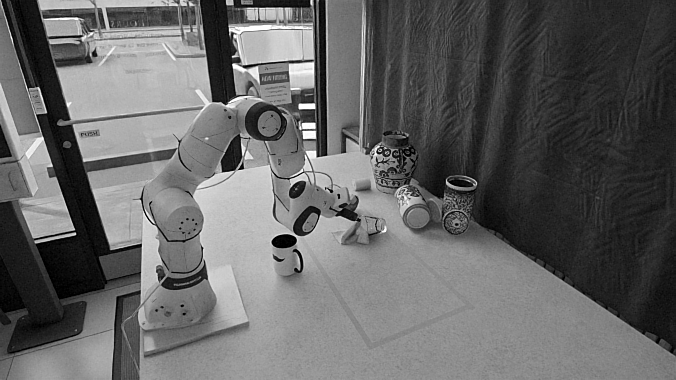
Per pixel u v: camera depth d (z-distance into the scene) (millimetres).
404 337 1021
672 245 916
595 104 1053
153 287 1053
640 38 911
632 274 1037
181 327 1029
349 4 2460
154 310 1013
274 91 2556
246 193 1830
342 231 1499
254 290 1194
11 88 1839
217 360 948
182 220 871
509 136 1353
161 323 1029
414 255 1368
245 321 1053
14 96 1858
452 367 931
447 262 1329
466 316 1091
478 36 1394
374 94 2188
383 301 1150
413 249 1403
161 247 960
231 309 1095
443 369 926
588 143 1095
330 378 904
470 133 1530
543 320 1071
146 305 1020
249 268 1296
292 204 1206
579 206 1163
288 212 1232
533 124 1248
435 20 1606
